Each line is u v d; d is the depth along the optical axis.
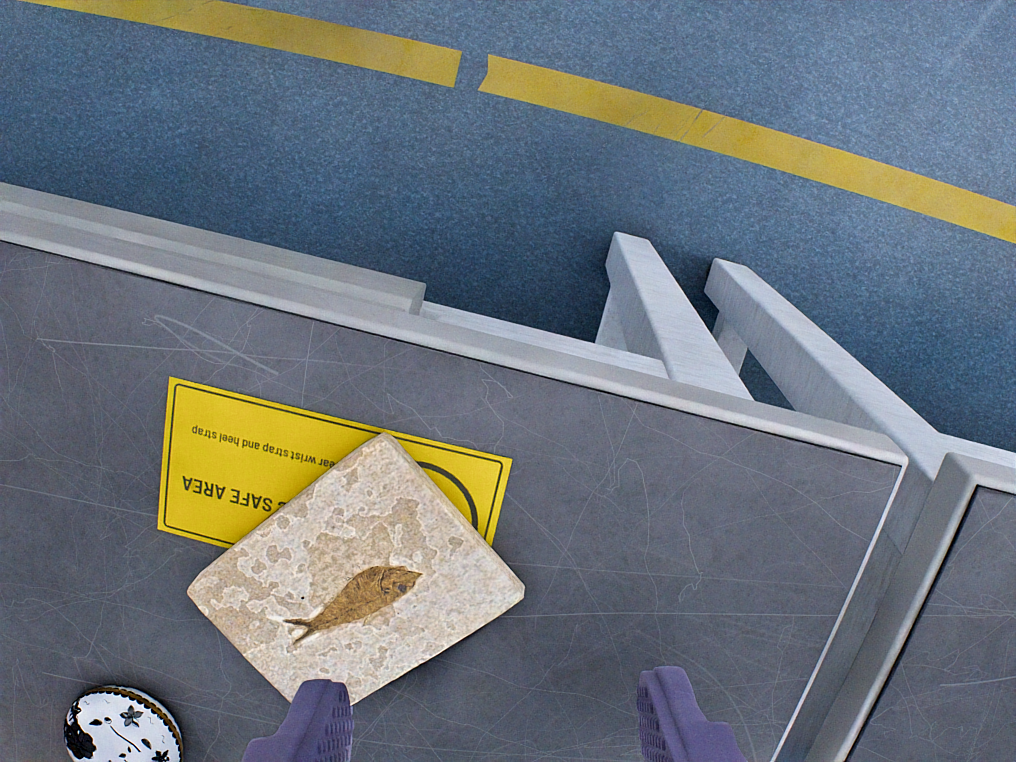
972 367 1.189
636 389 0.344
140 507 0.369
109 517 0.372
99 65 1.130
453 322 0.508
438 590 0.360
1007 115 1.083
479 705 0.389
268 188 1.171
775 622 0.368
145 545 0.375
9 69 1.137
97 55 1.126
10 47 1.127
